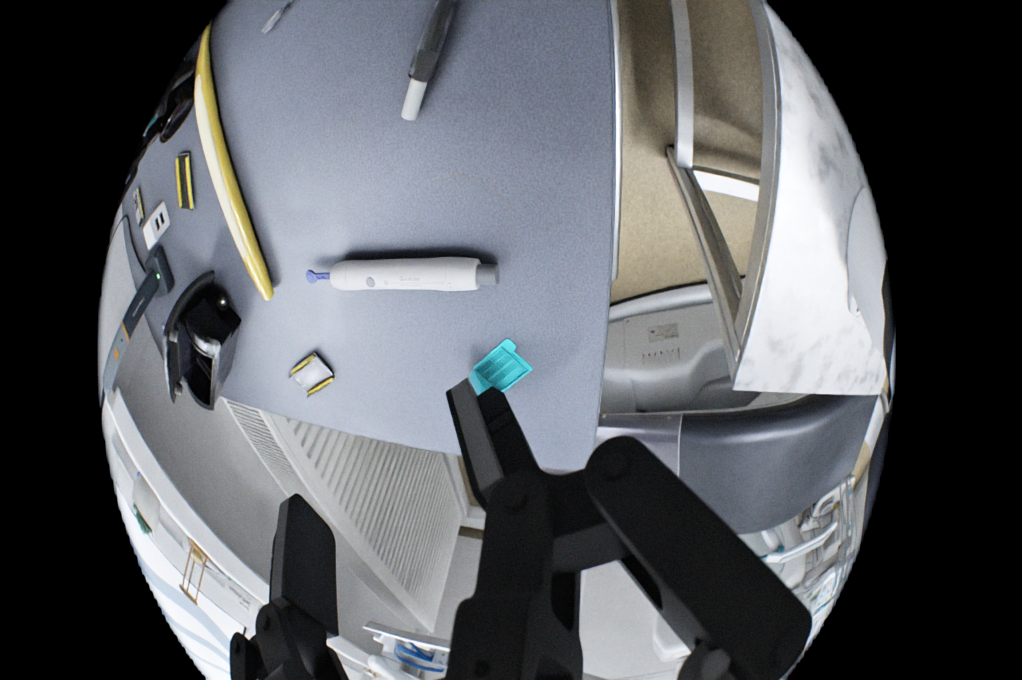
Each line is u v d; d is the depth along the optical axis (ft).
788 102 0.650
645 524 0.184
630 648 5.094
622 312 3.634
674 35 1.790
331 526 2.820
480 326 0.901
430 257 0.817
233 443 2.285
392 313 0.936
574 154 0.623
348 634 3.691
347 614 3.726
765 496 2.608
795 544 2.951
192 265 1.009
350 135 0.674
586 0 0.446
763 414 2.309
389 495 3.665
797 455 2.263
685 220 3.039
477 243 0.774
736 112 2.288
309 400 1.272
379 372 1.081
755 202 2.694
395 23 0.521
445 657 1.871
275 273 0.942
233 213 0.776
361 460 3.145
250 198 0.803
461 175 0.692
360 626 3.984
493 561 0.211
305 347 1.099
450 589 6.212
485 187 0.698
